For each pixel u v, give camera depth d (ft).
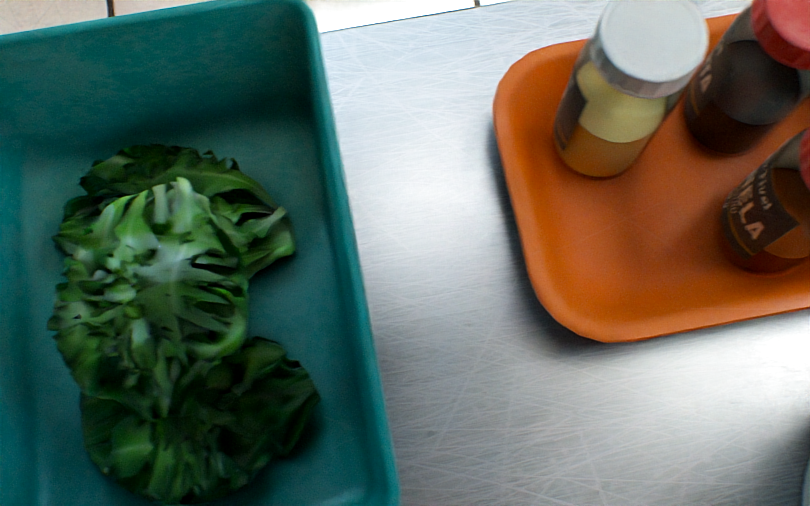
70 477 1.369
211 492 1.271
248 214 1.467
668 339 1.435
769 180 1.237
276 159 1.525
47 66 1.319
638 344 1.433
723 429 1.393
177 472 1.266
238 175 1.448
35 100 1.399
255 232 1.418
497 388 1.413
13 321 1.389
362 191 1.513
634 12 1.174
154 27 1.278
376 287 1.463
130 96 1.439
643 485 1.368
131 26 1.266
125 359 1.203
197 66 1.393
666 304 1.395
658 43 1.160
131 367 1.201
